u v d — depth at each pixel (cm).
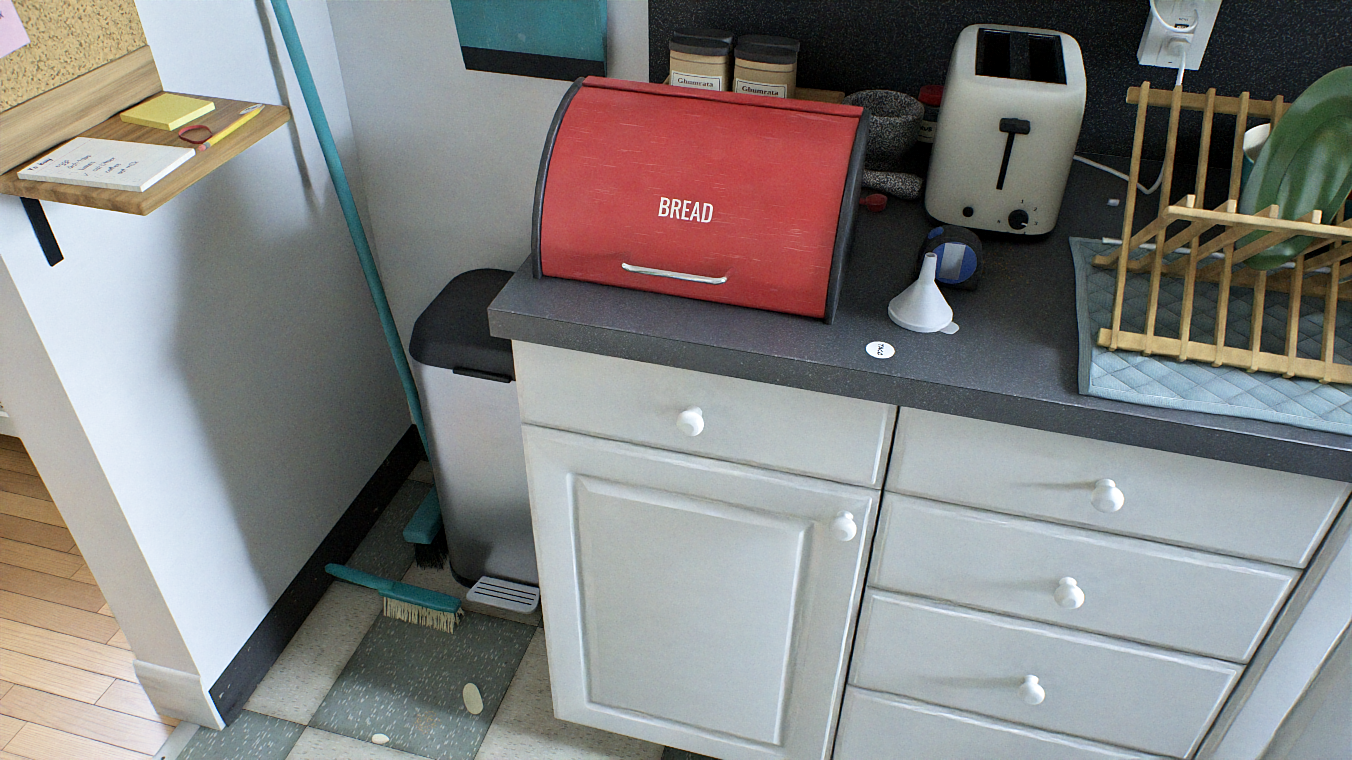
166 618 150.8
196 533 152.1
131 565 144.1
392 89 168.0
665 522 123.7
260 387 161.6
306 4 156.4
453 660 179.5
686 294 109.4
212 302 146.7
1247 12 127.7
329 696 173.0
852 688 134.7
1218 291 112.6
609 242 108.3
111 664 177.5
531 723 169.4
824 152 104.8
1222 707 119.9
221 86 140.8
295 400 172.0
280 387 167.0
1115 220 126.8
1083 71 116.3
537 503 127.8
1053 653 119.9
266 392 163.4
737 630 132.8
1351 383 97.3
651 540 126.4
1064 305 110.3
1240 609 108.3
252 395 159.9
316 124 153.8
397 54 163.8
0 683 173.9
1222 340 99.6
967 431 103.4
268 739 166.1
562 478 123.7
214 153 113.4
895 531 114.6
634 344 105.5
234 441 157.4
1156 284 101.9
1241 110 104.9
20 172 106.9
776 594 126.4
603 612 138.0
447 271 188.7
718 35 140.4
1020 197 117.2
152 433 139.1
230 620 164.4
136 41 122.9
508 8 148.8
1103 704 123.0
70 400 124.0
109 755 163.2
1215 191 134.1
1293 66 130.0
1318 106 96.4
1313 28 126.8
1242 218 84.5
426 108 168.5
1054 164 114.5
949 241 109.0
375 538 203.2
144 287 132.9
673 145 107.3
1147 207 129.9
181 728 167.1
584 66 152.8
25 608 187.2
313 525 184.6
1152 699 120.2
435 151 173.2
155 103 122.5
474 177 174.4
